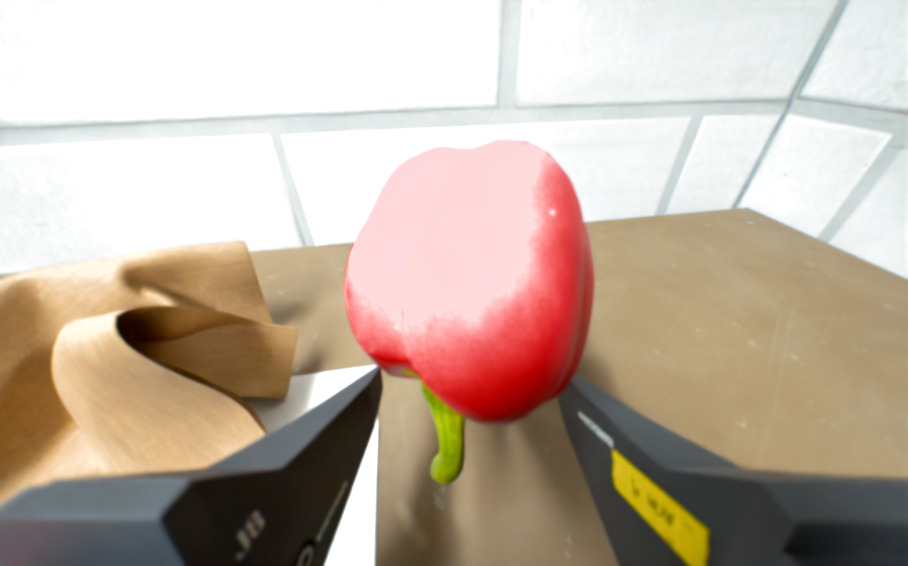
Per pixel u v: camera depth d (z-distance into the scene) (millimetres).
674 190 378
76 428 164
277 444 77
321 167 296
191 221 305
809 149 326
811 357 203
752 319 231
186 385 121
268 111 265
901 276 271
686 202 390
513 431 166
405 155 303
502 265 66
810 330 221
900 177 269
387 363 86
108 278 156
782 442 160
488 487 145
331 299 253
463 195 80
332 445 88
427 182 89
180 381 118
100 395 118
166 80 243
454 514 137
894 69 265
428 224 81
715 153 358
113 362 108
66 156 259
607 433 86
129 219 294
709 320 230
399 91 272
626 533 81
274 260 300
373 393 114
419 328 71
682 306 243
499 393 64
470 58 267
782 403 177
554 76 285
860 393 182
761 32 293
